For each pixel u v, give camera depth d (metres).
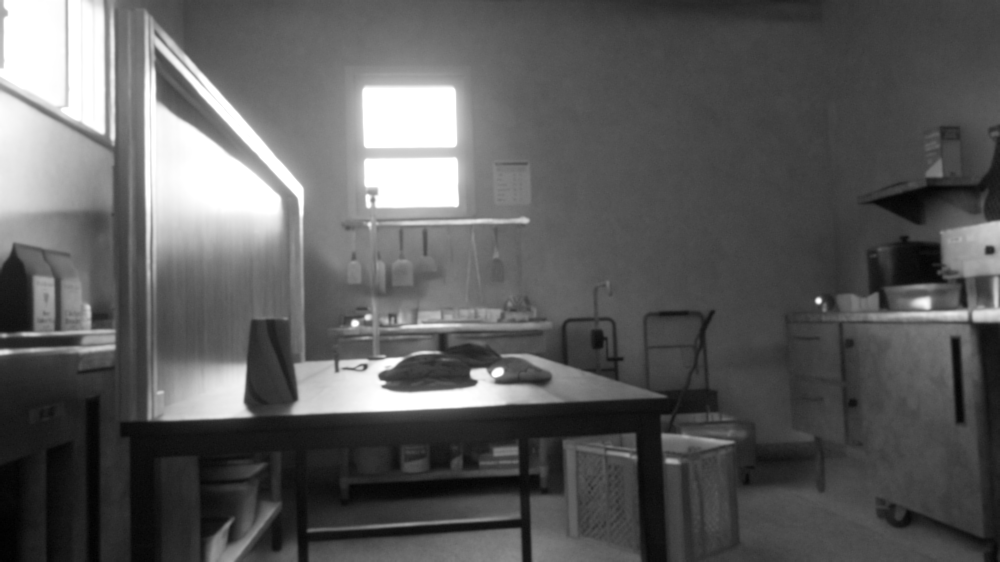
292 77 4.530
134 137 1.157
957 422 2.700
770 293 4.754
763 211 4.780
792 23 4.870
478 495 4.033
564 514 3.591
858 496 3.751
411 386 1.482
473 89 4.636
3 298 2.283
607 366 4.624
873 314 3.167
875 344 3.173
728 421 4.202
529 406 1.192
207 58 4.486
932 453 2.834
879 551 2.904
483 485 4.270
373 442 1.172
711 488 3.152
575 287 4.632
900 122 4.128
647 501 1.215
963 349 2.656
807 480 4.134
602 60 4.729
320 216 4.501
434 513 3.688
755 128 4.805
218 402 1.366
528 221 4.579
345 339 3.893
